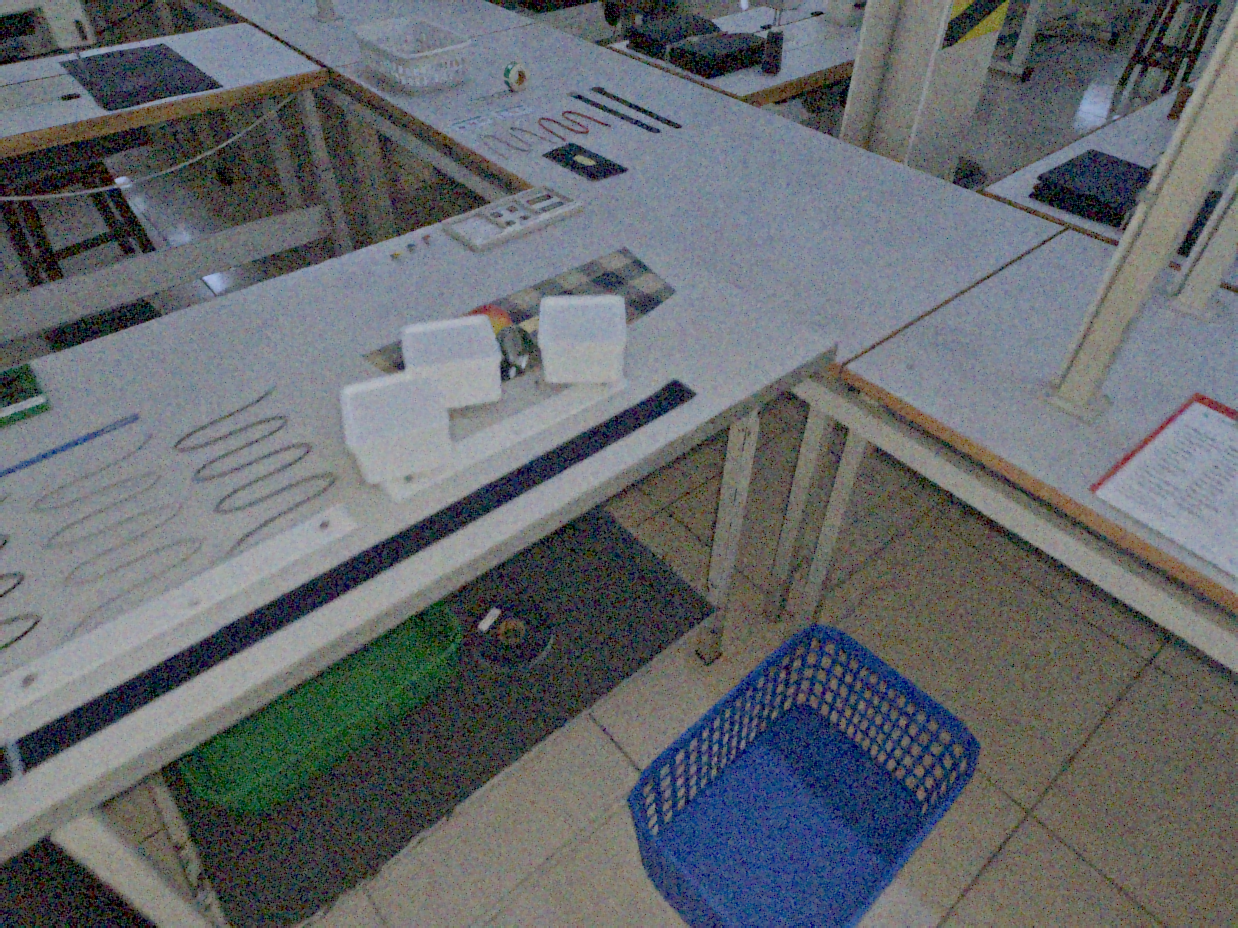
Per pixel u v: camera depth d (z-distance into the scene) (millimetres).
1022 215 1585
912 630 1765
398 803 1275
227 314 1207
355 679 1431
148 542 882
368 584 844
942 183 1687
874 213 1583
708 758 1426
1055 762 1549
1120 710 1631
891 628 1768
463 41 2053
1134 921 1349
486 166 1763
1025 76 4334
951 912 1354
